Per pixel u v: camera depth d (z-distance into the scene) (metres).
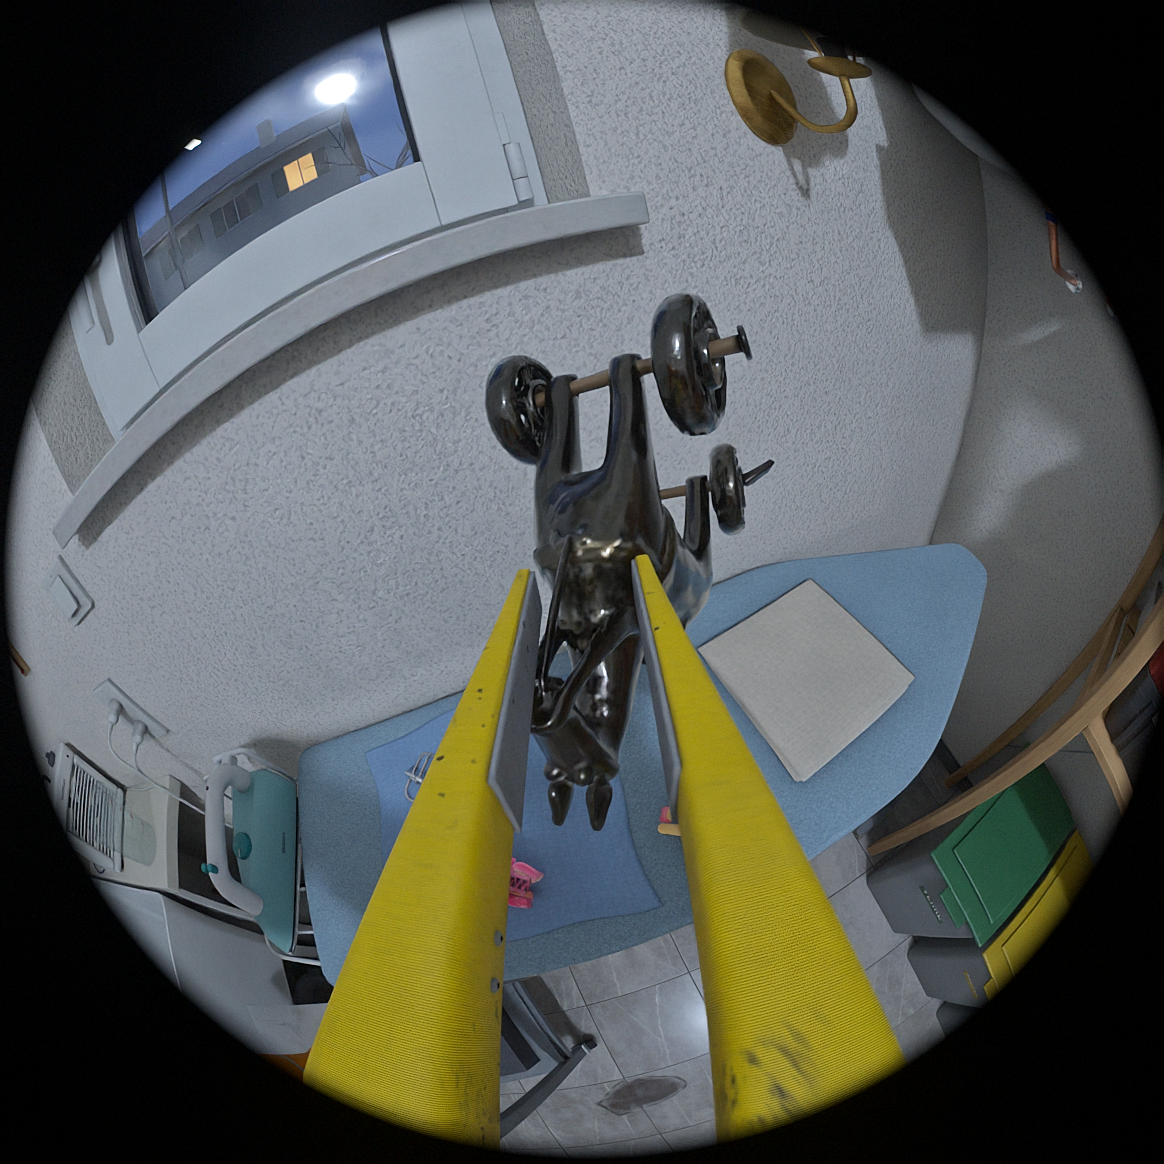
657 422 0.430
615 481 0.122
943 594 0.494
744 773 0.052
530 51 0.162
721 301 0.360
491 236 0.235
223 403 0.255
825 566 0.582
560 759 0.103
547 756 0.106
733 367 0.414
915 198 0.294
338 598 0.425
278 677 0.457
